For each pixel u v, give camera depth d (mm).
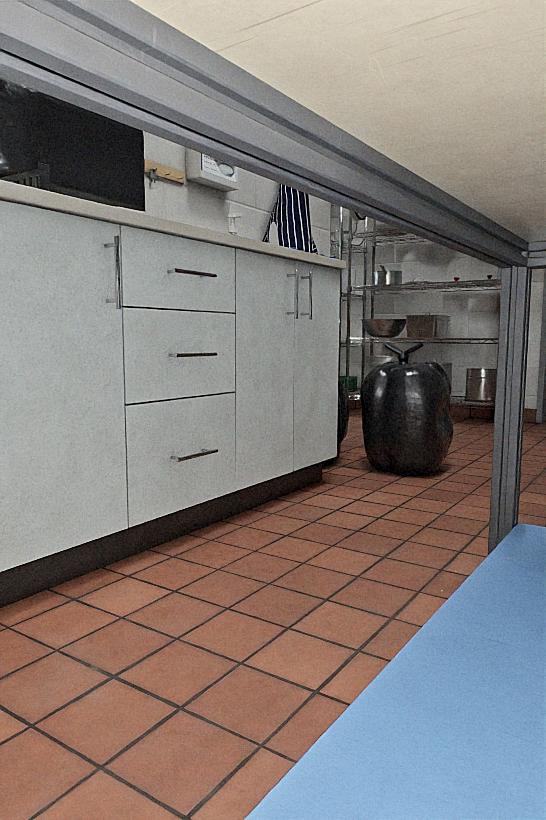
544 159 586
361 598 1376
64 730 910
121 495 1497
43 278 1271
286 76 402
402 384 2486
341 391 2756
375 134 516
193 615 1289
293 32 344
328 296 2301
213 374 1762
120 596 1381
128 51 324
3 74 298
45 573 1410
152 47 327
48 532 1327
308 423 2244
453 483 2471
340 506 2127
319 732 908
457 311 4492
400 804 467
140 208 2037
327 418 2365
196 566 1564
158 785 800
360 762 513
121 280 1453
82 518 1402
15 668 1080
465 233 786
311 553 1662
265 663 1100
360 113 468
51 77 307
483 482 2491
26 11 264
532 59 376
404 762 513
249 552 1668
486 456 3041
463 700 602
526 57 373
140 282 1499
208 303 1720
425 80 407
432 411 2482
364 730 555
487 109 458
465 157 580
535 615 787
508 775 499
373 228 4712
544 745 536
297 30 342
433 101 443
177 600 1362
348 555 1648
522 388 1140
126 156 1978
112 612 1301
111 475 1465
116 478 1479
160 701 984
